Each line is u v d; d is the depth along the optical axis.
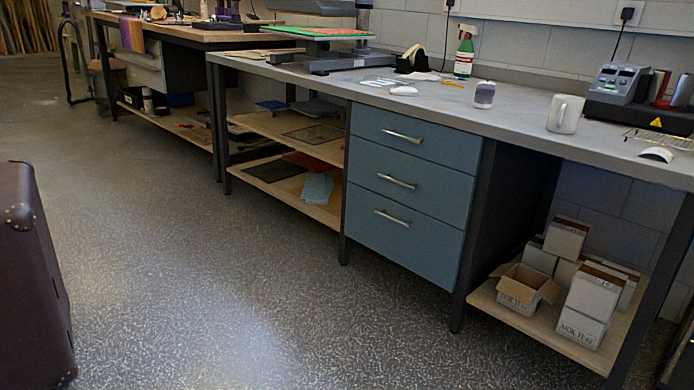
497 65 2.010
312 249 2.125
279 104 2.452
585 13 1.665
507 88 1.850
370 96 1.572
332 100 2.830
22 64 5.927
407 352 1.545
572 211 1.952
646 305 1.145
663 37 1.563
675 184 1.004
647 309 1.146
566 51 1.794
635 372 1.527
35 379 1.242
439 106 1.455
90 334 1.531
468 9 1.979
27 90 4.641
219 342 1.534
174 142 3.424
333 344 1.559
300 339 1.571
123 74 4.153
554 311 1.521
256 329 1.603
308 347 1.538
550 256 1.660
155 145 3.335
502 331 1.675
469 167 1.381
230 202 2.533
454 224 1.481
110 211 2.347
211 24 2.528
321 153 1.971
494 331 1.673
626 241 1.830
